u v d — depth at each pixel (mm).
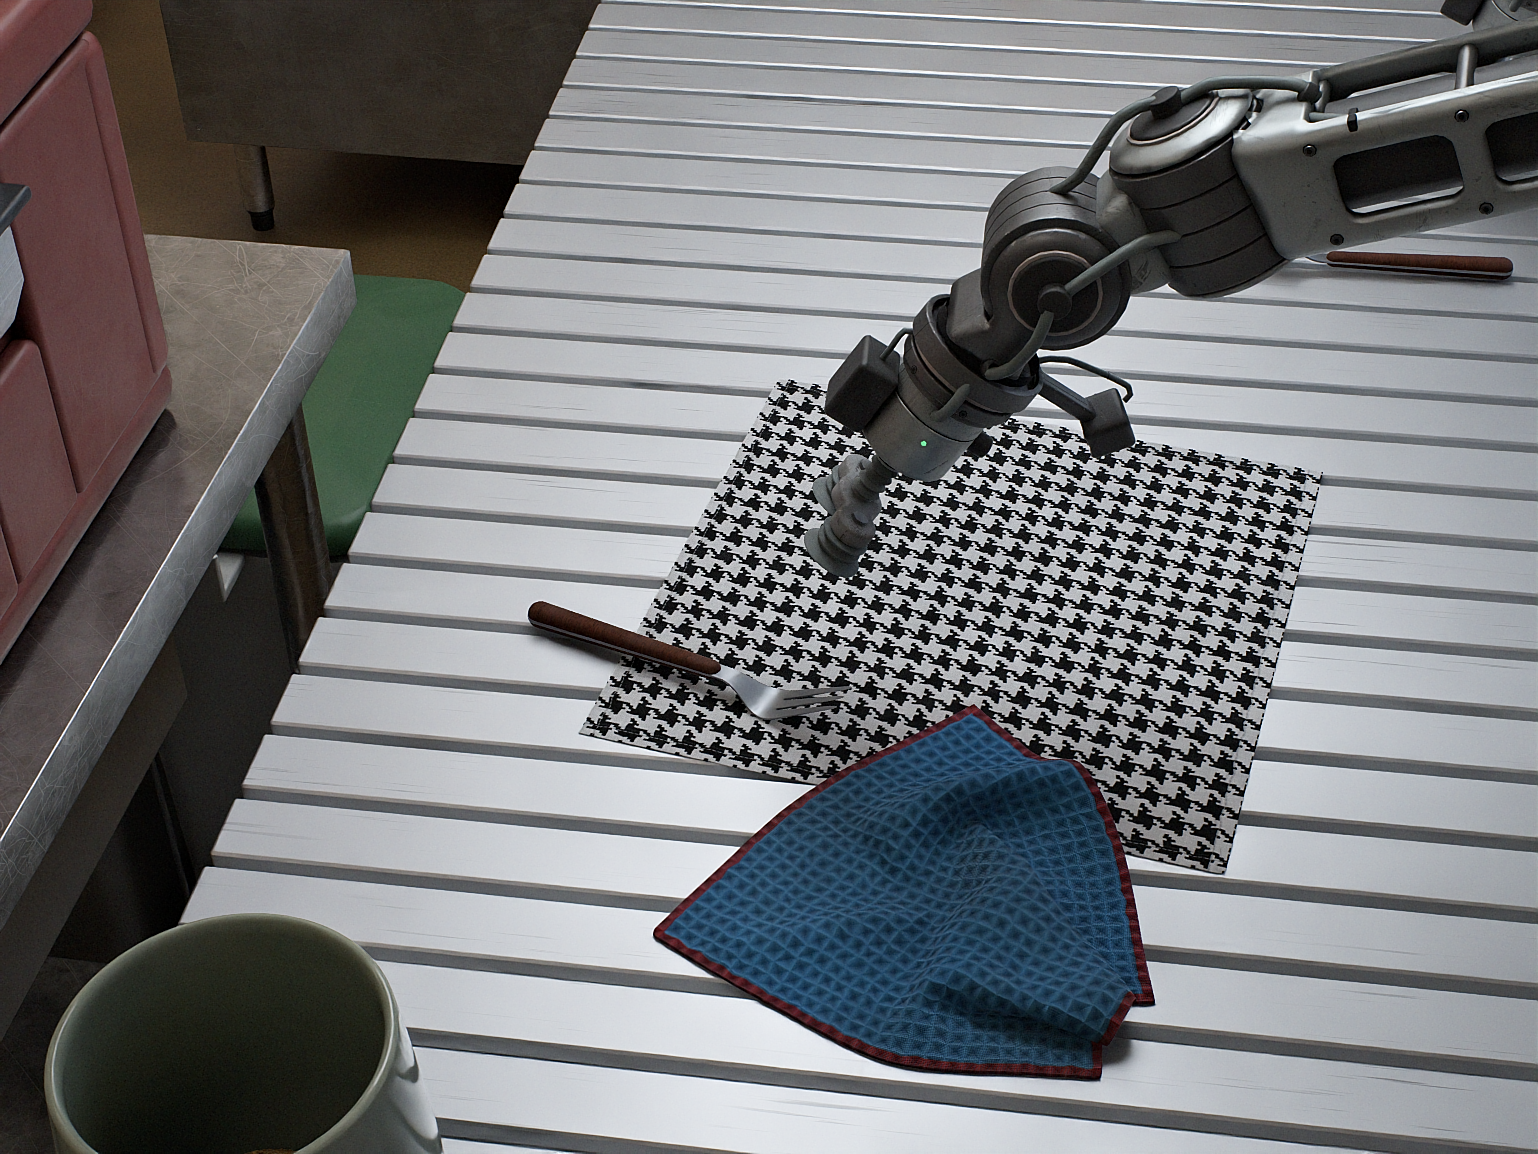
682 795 1212
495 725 1256
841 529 1167
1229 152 1032
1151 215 1056
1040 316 1071
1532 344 1514
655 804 1208
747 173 1702
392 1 2913
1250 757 1225
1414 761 1222
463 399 1490
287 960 950
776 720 1253
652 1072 1076
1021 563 1351
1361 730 1240
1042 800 1188
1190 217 1046
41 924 1292
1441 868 1163
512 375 1515
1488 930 1131
